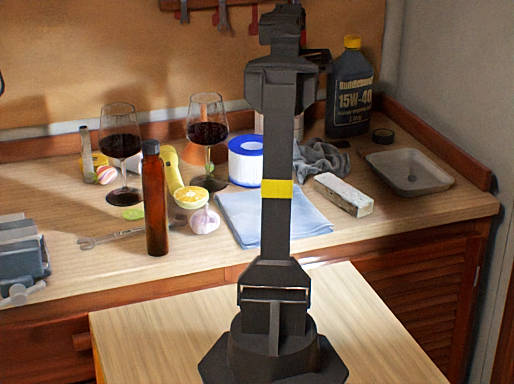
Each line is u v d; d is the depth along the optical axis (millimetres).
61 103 1752
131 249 1456
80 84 1746
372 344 1200
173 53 1786
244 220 1538
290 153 1026
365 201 1561
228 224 1534
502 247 1717
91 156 1668
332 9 1868
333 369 1136
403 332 1225
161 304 1288
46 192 1651
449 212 1591
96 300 1428
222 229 1520
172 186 1621
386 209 1590
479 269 1727
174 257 1433
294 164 1703
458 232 1654
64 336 1416
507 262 1708
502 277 1735
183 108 1874
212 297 1305
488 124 1692
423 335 1748
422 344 1761
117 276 1394
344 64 1811
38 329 1390
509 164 1644
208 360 1153
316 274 1366
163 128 1860
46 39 1676
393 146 1856
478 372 1895
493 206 1624
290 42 1185
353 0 1876
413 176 1681
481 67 1683
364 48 1947
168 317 1258
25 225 1337
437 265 1652
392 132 1879
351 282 1344
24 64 1684
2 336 1372
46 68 1704
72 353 1439
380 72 2012
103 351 1184
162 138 1871
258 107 1035
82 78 1742
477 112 1724
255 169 1649
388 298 1658
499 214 1707
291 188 1034
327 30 1890
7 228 1328
